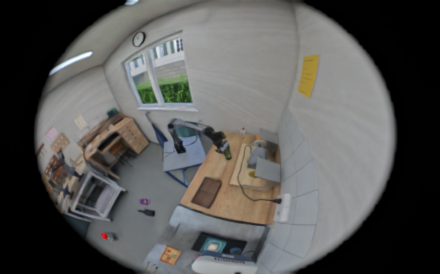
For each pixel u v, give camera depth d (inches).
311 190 9.13
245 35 15.85
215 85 32.23
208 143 59.46
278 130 35.91
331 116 8.71
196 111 42.58
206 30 16.62
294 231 6.12
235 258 4.64
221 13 10.08
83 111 33.59
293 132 22.19
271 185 19.03
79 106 28.87
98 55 16.25
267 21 9.38
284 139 27.83
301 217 7.36
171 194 51.19
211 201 21.04
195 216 18.17
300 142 17.66
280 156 27.75
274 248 5.64
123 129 58.79
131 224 28.22
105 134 49.56
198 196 22.73
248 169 28.09
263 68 22.73
